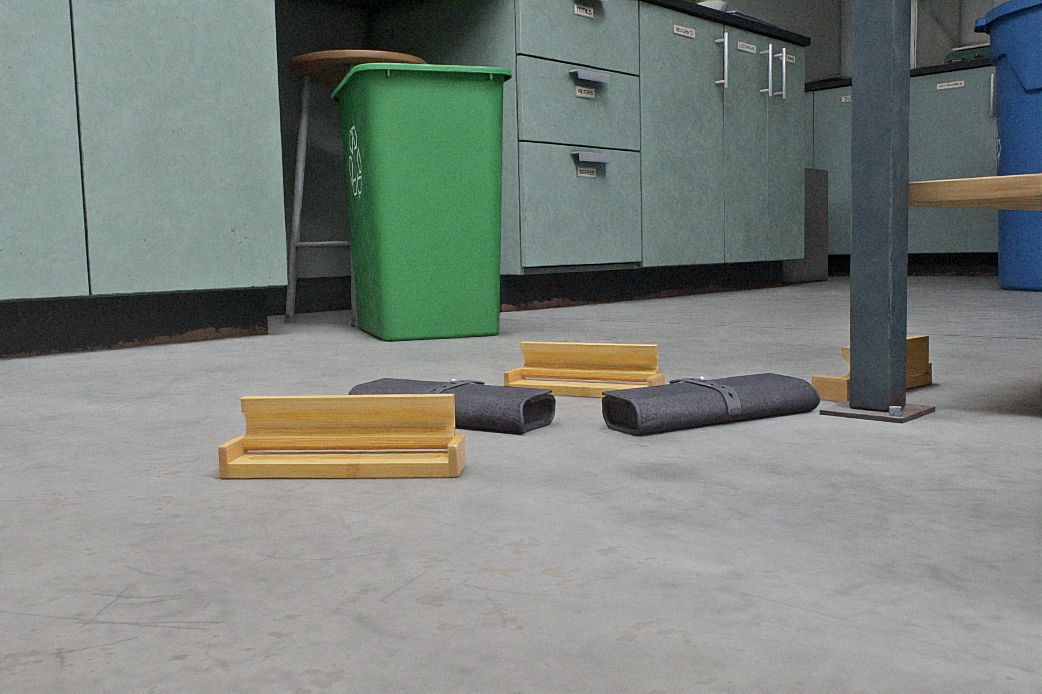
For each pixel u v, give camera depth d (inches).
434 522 23.01
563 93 99.14
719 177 121.26
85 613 17.66
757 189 128.13
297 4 103.24
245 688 14.43
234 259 72.95
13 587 19.16
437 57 102.64
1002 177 33.10
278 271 75.76
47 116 62.71
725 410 34.39
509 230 97.39
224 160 71.96
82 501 25.85
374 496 25.60
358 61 84.18
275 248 75.47
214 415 39.29
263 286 74.92
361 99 68.86
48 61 62.59
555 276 104.91
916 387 42.05
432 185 69.16
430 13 102.81
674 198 114.37
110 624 17.10
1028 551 19.81
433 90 68.39
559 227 99.69
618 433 33.39
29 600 18.41
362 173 71.49
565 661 15.10
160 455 31.61
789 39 131.43
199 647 15.99
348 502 25.05
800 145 136.09
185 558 20.73
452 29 100.66
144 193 67.64
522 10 94.20
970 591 17.65
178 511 24.58
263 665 15.23
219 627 16.83
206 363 58.50
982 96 155.90
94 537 22.47
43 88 62.45
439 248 69.86
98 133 65.14
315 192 106.03
